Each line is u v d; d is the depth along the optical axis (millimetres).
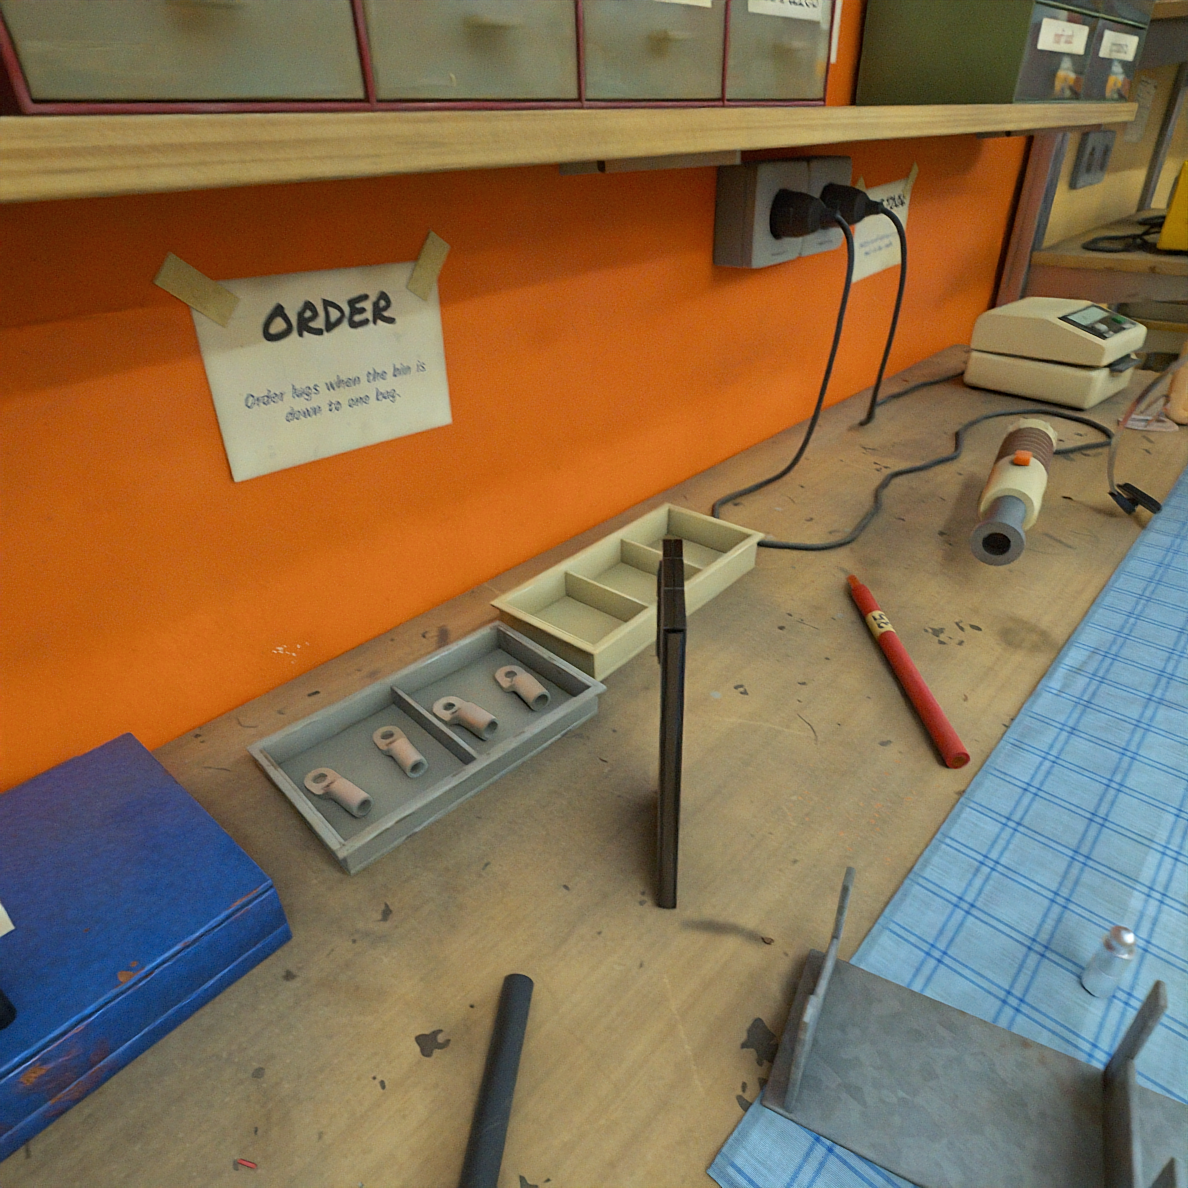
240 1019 318
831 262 881
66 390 378
